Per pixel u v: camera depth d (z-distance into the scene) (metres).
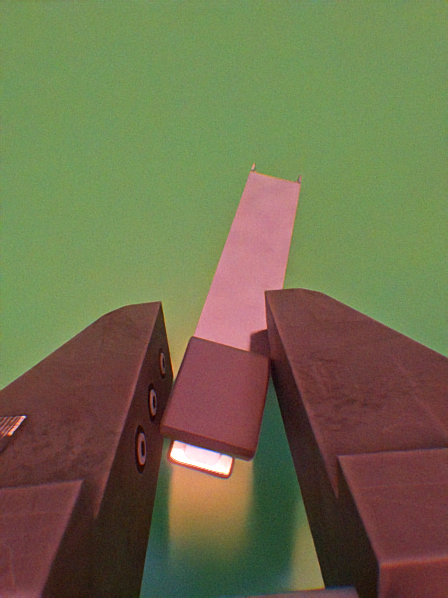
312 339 0.086
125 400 0.072
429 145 0.212
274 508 0.141
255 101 0.217
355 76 0.229
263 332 0.119
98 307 0.166
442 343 0.169
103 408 0.071
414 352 0.078
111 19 0.236
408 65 0.236
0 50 0.221
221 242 0.182
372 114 0.218
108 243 0.178
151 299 0.169
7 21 0.230
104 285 0.170
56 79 0.215
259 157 0.202
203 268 0.176
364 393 0.068
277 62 0.230
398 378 0.071
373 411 0.063
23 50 0.222
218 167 0.198
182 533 0.136
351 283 0.177
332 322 0.093
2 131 0.199
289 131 0.210
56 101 0.209
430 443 0.056
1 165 0.191
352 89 0.225
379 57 0.237
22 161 0.193
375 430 0.059
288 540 0.137
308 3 0.253
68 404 0.073
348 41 0.241
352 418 0.062
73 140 0.200
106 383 0.078
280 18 0.246
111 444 0.062
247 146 0.205
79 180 0.190
